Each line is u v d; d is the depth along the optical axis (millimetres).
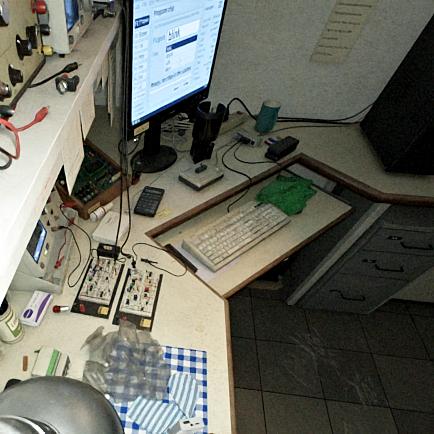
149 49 727
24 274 695
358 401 1382
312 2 994
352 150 1130
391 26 1015
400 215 1129
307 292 1561
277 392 1407
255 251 967
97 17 619
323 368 1472
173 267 805
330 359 1498
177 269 801
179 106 932
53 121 376
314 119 1254
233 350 1526
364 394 1400
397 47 1057
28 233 363
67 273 793
